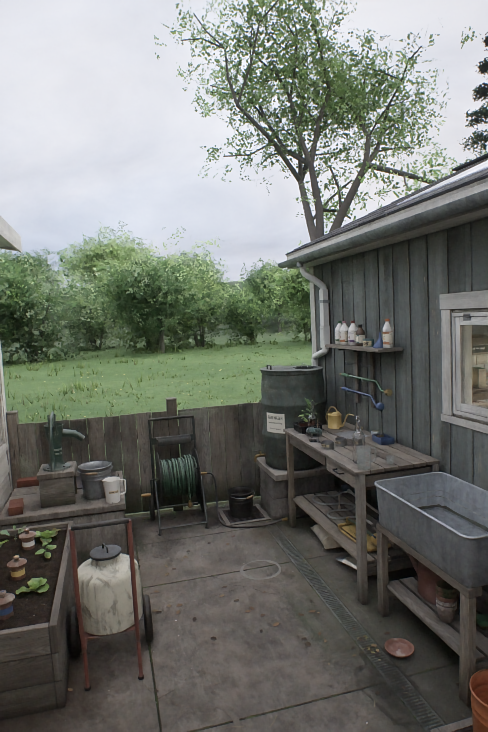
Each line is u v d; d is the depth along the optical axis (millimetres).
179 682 2478
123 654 2712
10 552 3178
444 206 2540
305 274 4593
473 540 2151
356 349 3740
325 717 2211
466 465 2949
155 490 4355
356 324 4156
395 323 3590
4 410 4301
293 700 2324
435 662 2524
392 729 2122
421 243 3227
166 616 3056
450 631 2455
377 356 3847
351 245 3600
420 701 2280
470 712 2186
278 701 2322
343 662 2568
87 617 2555
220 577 3499
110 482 3688
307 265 4829
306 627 2881
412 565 3169
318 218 9685
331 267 4535
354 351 3839
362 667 2522
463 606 2210
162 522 4518
